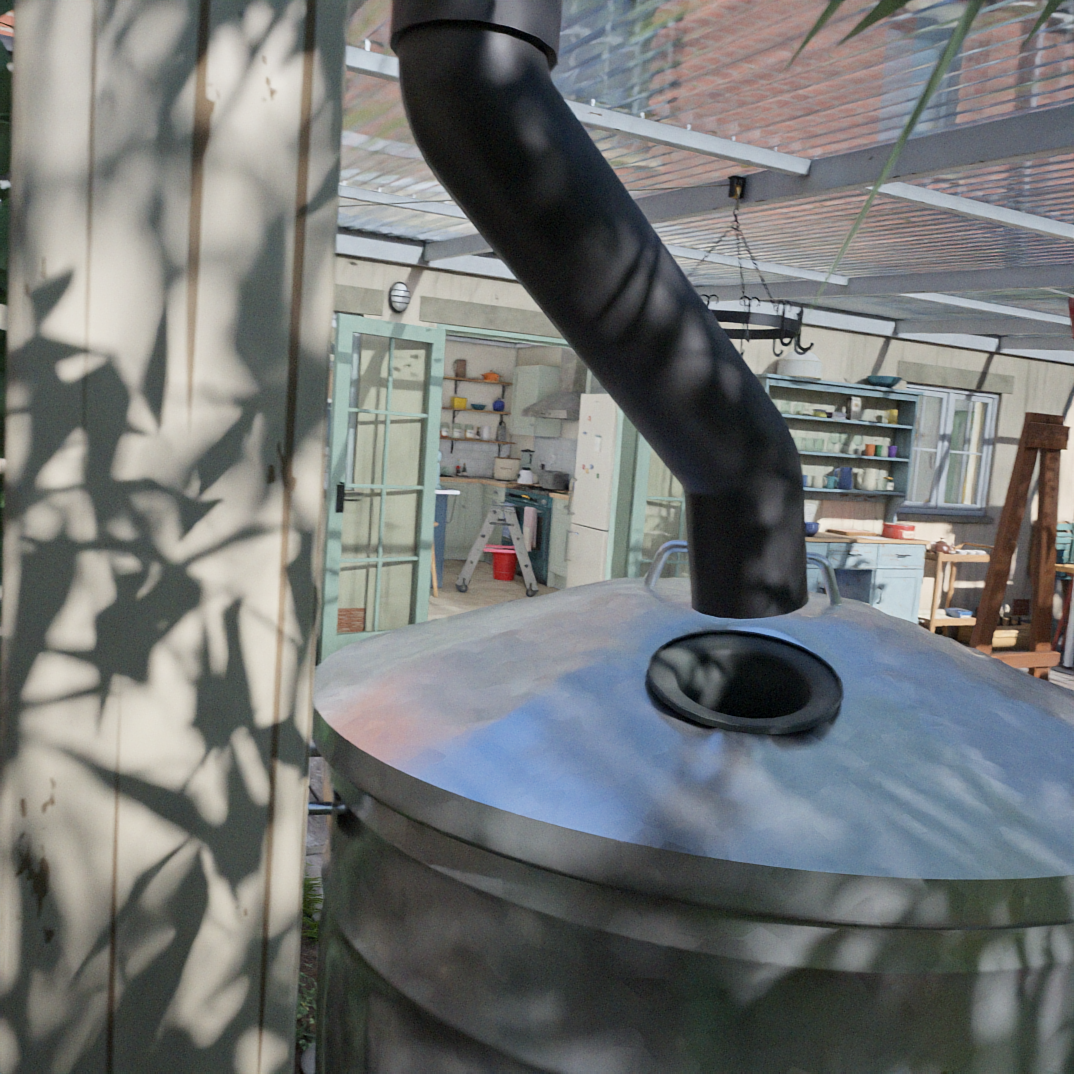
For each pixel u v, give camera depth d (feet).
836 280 17.588
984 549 27.426
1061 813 1.651
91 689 1.109
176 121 1.077
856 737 1.765
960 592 27.210
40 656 1.082
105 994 1.156
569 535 30.335
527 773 1.680
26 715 1.083
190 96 1.080
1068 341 24.696
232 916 1.212
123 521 1.102
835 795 1.609
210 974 1.209
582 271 1.511
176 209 1.088
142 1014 1.178
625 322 1.563
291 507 1.183
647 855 1.502
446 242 18.108
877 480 25.267
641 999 1.584
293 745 1.220
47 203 1.032
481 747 1.768
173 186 1.084
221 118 1.097
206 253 1.107
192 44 1.075
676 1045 1.575
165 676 1.143
